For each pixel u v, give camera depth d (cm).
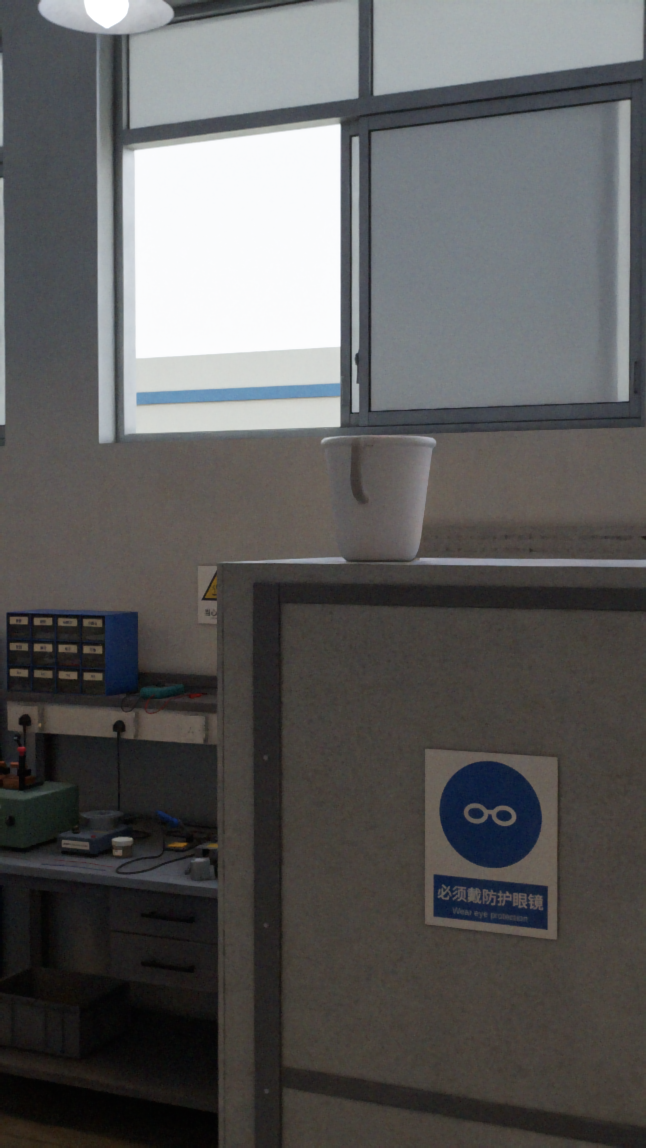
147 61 508.4
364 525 227.7
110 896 421.7
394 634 214.1
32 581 517.5
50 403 512.1
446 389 464.3
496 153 455.1
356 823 217.6
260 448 478.1
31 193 512.8
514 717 206.8
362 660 216.4
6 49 515.4
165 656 495.5
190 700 465.1
